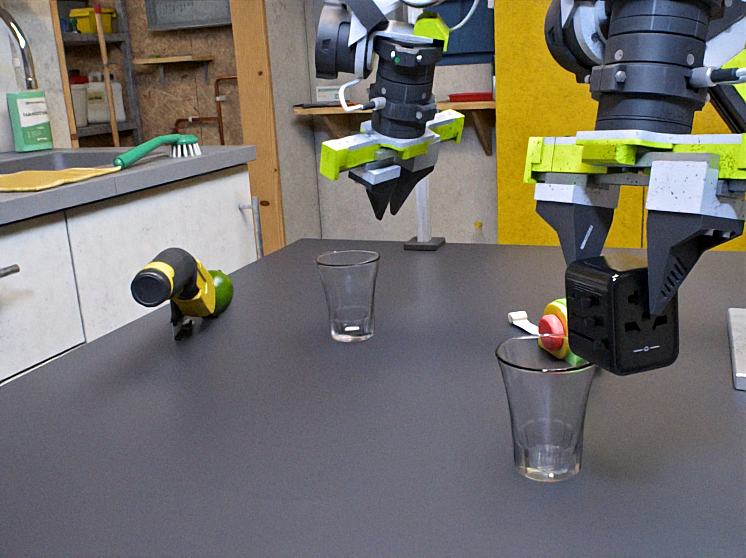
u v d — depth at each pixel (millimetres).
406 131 785
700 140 434
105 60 3132
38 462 696
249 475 652
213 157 1449
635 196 2277
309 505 603
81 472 674
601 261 494
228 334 1005
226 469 665
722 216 428
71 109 1937
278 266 1334
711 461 632
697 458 638
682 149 444
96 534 581
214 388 836
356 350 922
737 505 570
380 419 741
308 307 1098
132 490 640
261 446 701
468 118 2869
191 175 1391
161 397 821
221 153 1472
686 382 782
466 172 2926
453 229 3006
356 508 595
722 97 736
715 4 455
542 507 582
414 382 821
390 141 785
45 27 1857
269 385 835
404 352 907
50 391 854
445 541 548
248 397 808
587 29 506
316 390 815
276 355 921
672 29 449
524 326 957
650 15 452
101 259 1224
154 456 695
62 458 701
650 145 450
